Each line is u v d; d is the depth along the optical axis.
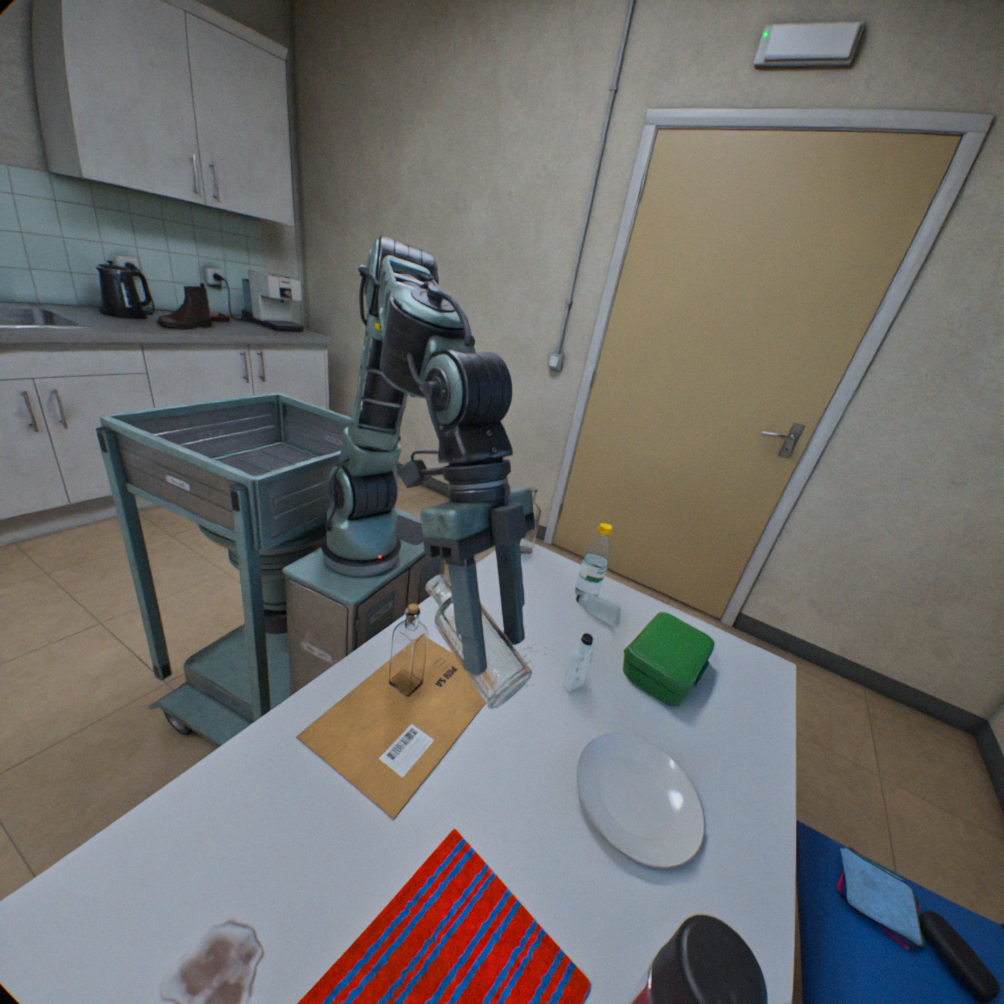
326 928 0.548
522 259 2.442
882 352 1.824
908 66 1.580
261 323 2.831
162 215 2.546
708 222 1.984
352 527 0.998
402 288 0.459
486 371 0.413
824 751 1.831
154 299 2.641
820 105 1.718
